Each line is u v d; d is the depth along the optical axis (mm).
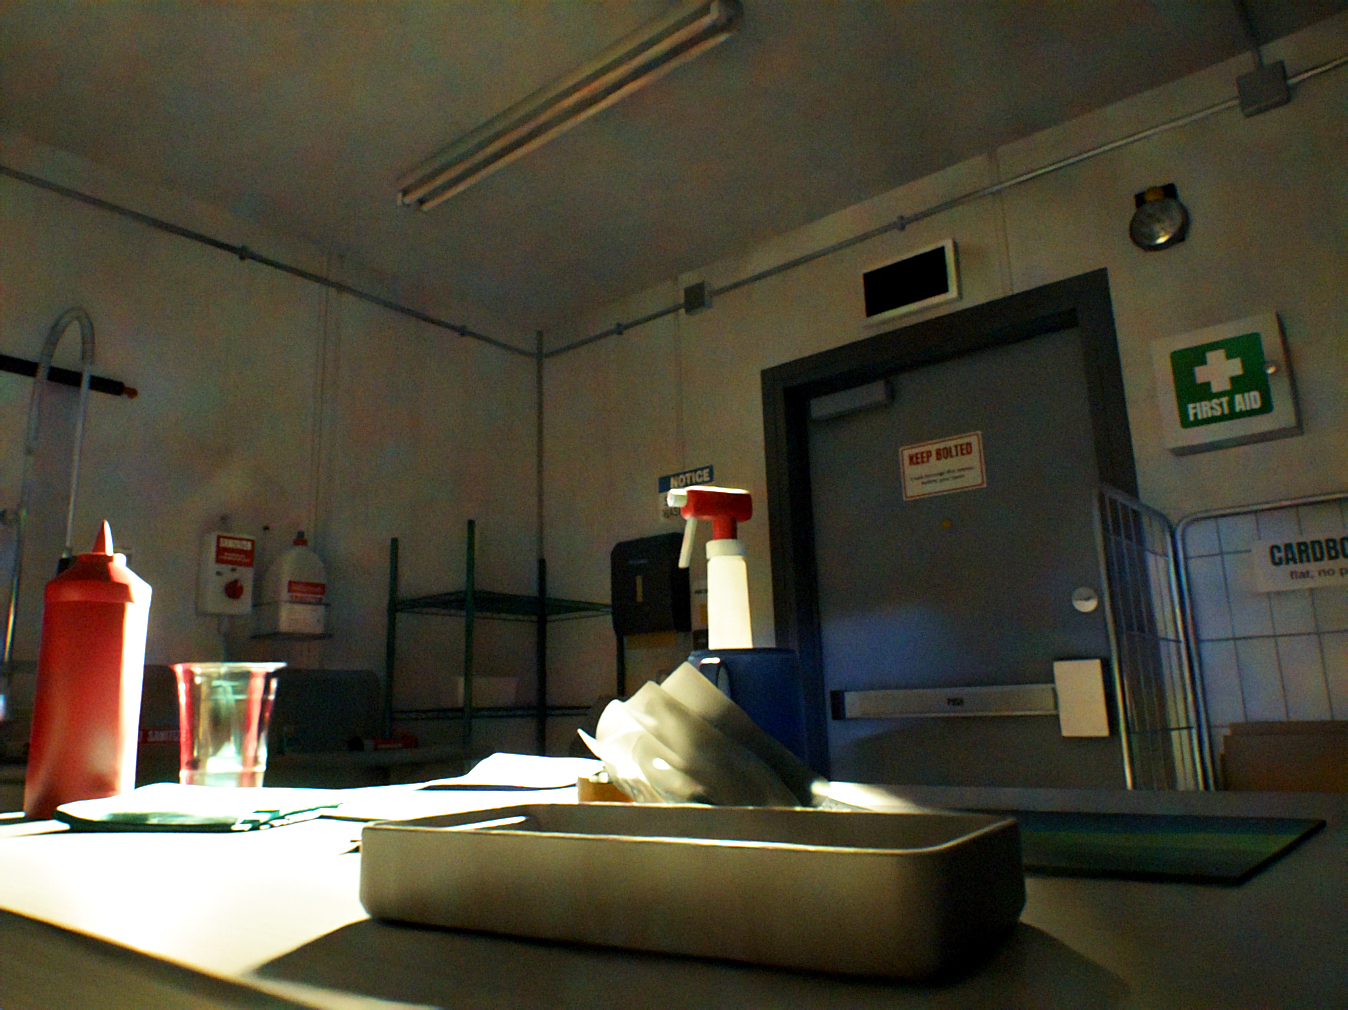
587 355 3966
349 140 2801
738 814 360
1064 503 2740
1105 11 2345
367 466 3412
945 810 620
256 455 3106
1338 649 2191
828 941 238
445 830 310
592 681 3675
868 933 233
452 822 371
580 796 645
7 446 2566
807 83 2602
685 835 371
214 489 2984
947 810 619
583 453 3895
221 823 629
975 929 249
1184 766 2196
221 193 3056
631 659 3564
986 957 254
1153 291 2570
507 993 232
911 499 3043
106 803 672
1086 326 2660
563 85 2526
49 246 2725
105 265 2838
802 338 3280
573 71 2508
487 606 3519
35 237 2700
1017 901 287
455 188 2912
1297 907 305
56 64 2432
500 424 3922
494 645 3714
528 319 4059
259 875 433
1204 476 2426
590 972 250
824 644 3167
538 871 287
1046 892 345
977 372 2966
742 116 2737
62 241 2754
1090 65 2546
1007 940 273
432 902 307
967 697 2775
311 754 2364
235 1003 242
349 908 348
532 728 3793
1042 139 2833
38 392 2524
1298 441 2302
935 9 2334
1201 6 2334
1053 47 2475
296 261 3332
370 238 3364
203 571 2865
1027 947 264
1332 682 2190
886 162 2983
